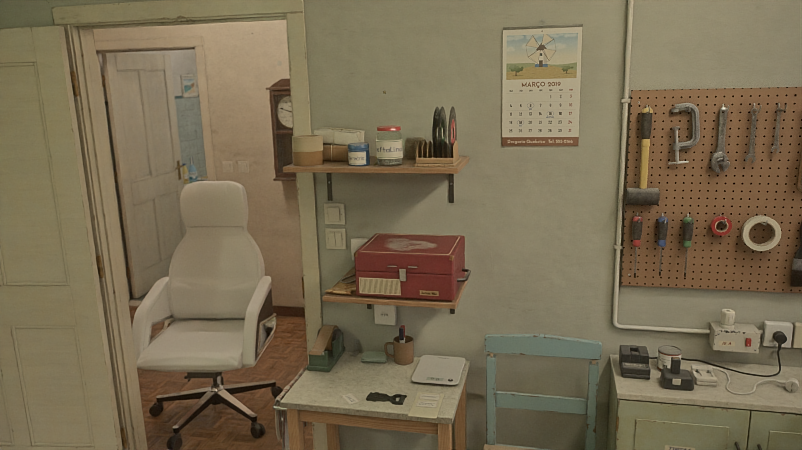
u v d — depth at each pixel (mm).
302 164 2196
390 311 2511
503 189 2333
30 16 2609
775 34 2027
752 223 2115
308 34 2366
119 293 2884
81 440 2938
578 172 2259
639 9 2099
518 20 2191
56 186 2661
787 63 2038
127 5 2490
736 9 2036
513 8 2185
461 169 2351
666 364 2207
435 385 2308
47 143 2624
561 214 2306
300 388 2315
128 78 5371
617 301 2314
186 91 6546
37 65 2551
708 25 2064
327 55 2368
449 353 2527
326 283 2580
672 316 2299
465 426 2524
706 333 2267
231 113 4795
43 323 2809
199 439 3381
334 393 2272
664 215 2206
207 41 4709
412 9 2262
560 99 2213
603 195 2258
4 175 2674
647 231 2230
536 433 2520
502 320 2447
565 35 2163
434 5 2242
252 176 4873
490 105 2276
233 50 4680
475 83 2270
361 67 2349
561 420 2484
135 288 5525
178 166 6009
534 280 2383
